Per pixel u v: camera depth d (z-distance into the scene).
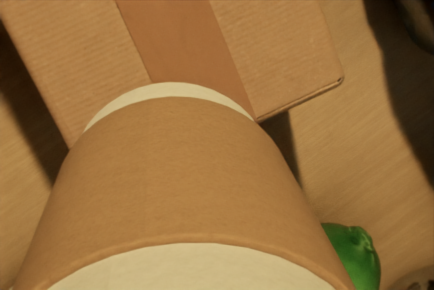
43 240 0.132
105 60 0.297
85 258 0.115
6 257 0.428
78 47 0.293
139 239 0.115
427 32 0.392
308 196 0.459
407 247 0.489
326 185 0.460
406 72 0.447
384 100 0.450
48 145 0.412
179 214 0.120
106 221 0.123
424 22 0.387
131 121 0.157
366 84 0.444
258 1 0.302
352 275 0.422
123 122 0.158
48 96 0.297
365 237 0.434
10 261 0.429
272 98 0.316
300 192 0.151
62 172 0.159
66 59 0.294
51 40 0.290
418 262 0.495
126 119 0.159
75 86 0.298
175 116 0.156
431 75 0.452
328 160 0.455
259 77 0.312
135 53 0.298
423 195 0.478
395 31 0.437
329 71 0.318
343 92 0.442
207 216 0.120
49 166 0.416
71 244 0.122
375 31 0.434
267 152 0.156
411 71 0.448
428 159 0.470
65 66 0.295
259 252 0.117
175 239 0.115
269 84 0.314
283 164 0.159
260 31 0.306
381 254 0.486
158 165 0.136
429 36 0.393
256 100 0.315
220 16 0.301
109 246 0.115
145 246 0.115
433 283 0.496
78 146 0.163
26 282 0.123
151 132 0.150
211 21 0.300
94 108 0.302
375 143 0.458
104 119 0.166
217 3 0.299
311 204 0.462
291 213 0.132
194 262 0.111
